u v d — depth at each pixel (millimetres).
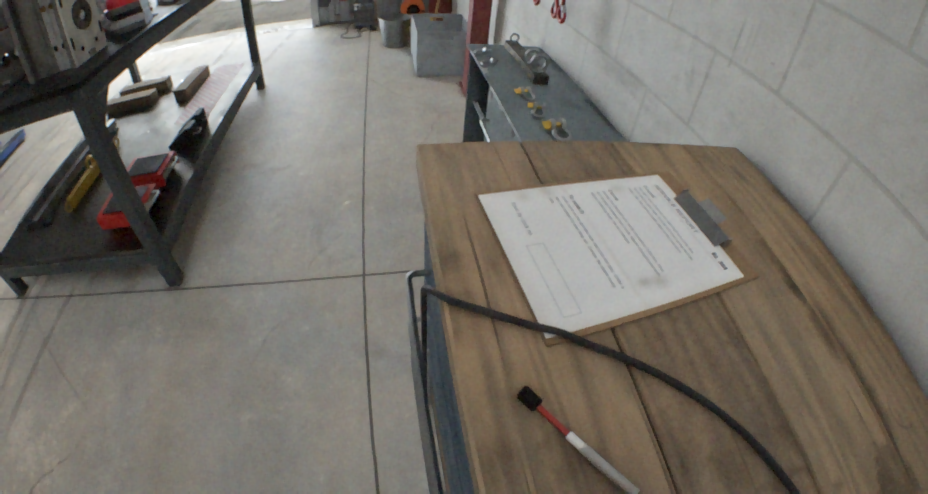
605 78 1204
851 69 418
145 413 988
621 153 613
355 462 1011
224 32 3678
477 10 2169
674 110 903
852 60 411
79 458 815
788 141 581
